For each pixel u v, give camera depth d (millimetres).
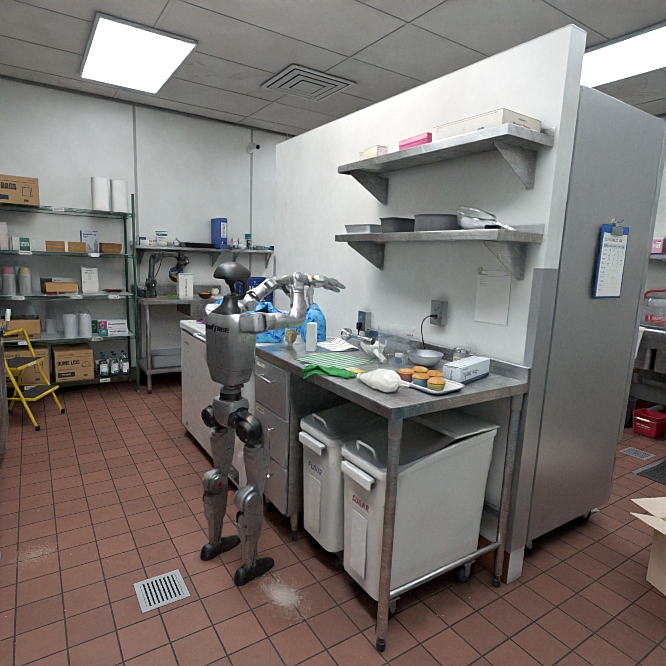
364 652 1604
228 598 1828
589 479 2292
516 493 1909
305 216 3231
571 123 1706
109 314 4599
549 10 2533
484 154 1950
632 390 4450
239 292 5197
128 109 4402
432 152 1993
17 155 3996
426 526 1737
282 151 3464
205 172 4889
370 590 1709
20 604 1753
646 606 1881
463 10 2569
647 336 3714
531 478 1946
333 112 4468
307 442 1957
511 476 1870
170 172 4698
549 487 2090
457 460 1761
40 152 4081
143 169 4557
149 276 4318
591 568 2105
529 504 1971
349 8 2599
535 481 2016
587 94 1771
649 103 3872
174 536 2210
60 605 1756
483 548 1873
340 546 1967
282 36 2955
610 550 2246
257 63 3399
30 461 2914
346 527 1814
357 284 2761
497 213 1912
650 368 3818
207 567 2003
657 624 1787
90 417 3713
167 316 4912
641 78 3376
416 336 2359
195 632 1658
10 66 3646
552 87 1685
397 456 1489
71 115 4163
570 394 2060
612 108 1879
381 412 1480
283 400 2069
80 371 4148
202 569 1989
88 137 4261
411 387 1680
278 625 1705
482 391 1672
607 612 1839
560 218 1764
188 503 2506
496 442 1980
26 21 2909
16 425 3485
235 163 5049
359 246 2453
